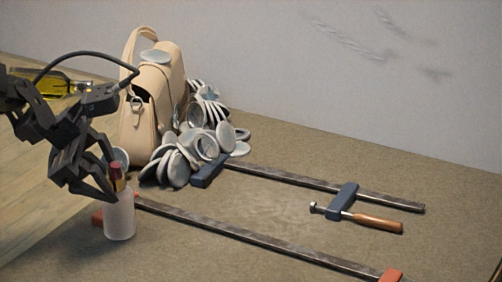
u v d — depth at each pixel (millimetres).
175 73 1709
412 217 1479
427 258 1378
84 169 1309
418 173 1605
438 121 1633
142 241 1410
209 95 1795
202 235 1427
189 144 1616
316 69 1711
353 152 1670
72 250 1387
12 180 1566
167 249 1392
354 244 1409
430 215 1484
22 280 1318
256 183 1569
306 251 1370
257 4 1716
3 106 1284
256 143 1696
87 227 1443
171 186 1557
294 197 1530
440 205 1512
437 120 1633
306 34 1691
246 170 1591
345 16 1638
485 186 1567
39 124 1282
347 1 1624
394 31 1604
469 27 1535
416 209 1482
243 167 1592
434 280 1330
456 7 1532
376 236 1429
